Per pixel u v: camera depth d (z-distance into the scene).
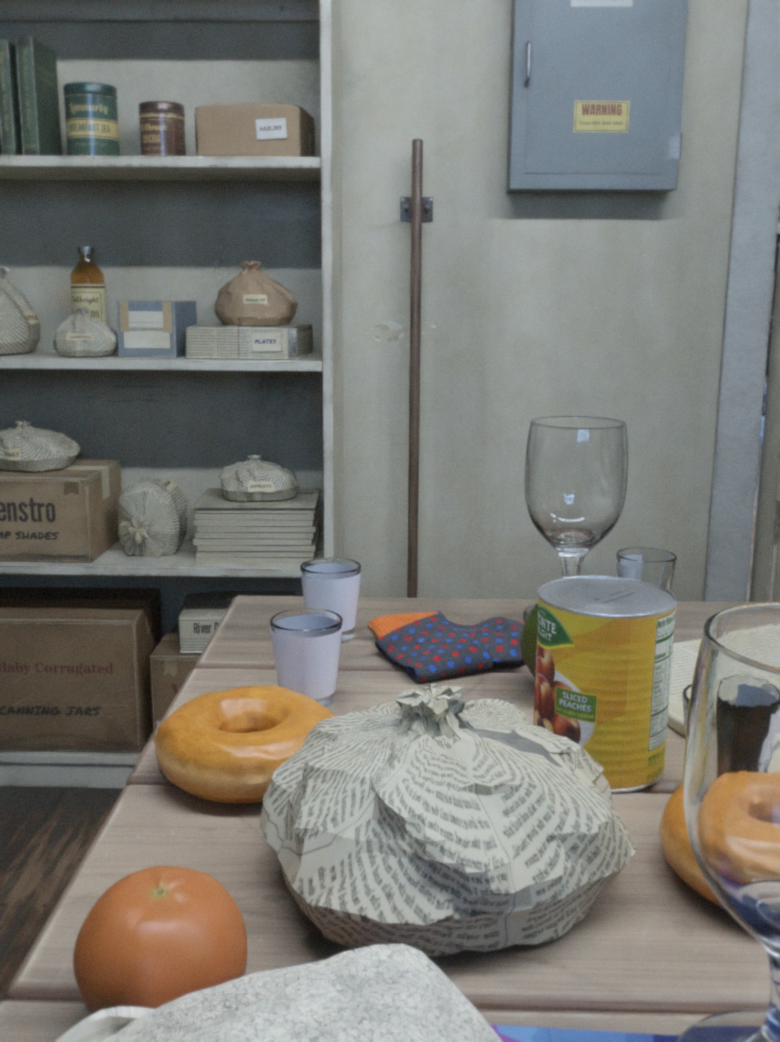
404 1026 0.299
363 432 2.365
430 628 0.788
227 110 2.011
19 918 1.808
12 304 2.126
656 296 2.286
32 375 2.353
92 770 2.264
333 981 0.311
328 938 0.438
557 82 2.107
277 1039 0.282
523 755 0.469
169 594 2.458
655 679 0.568
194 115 2.225
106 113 2.034
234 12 2.159
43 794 2.244
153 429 2.374
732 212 2.236
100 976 0.367
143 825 0.538
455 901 0.419
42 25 2.193
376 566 2.433
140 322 2.114
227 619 0.867
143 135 2.118
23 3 2.164
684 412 2.340
